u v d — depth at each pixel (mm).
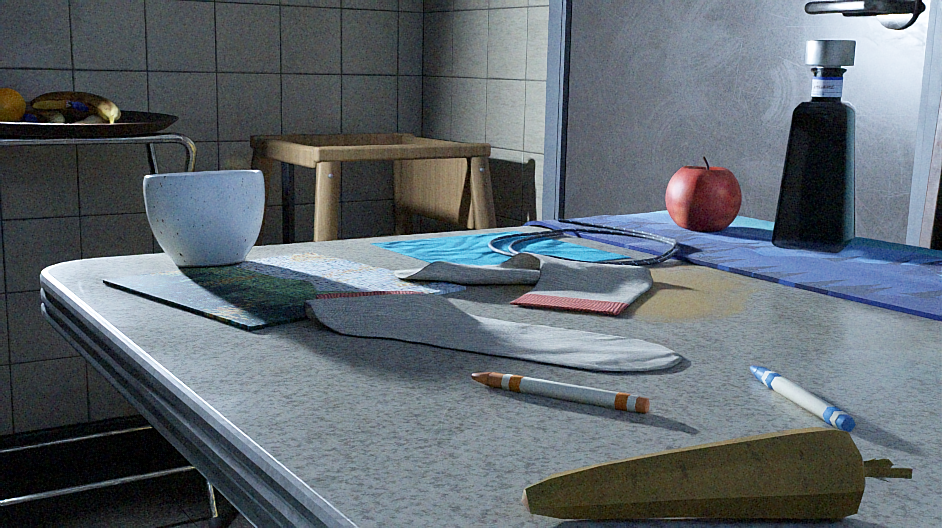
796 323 689
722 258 897
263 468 435
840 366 591
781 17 1761
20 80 2233
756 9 1804
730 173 1033
